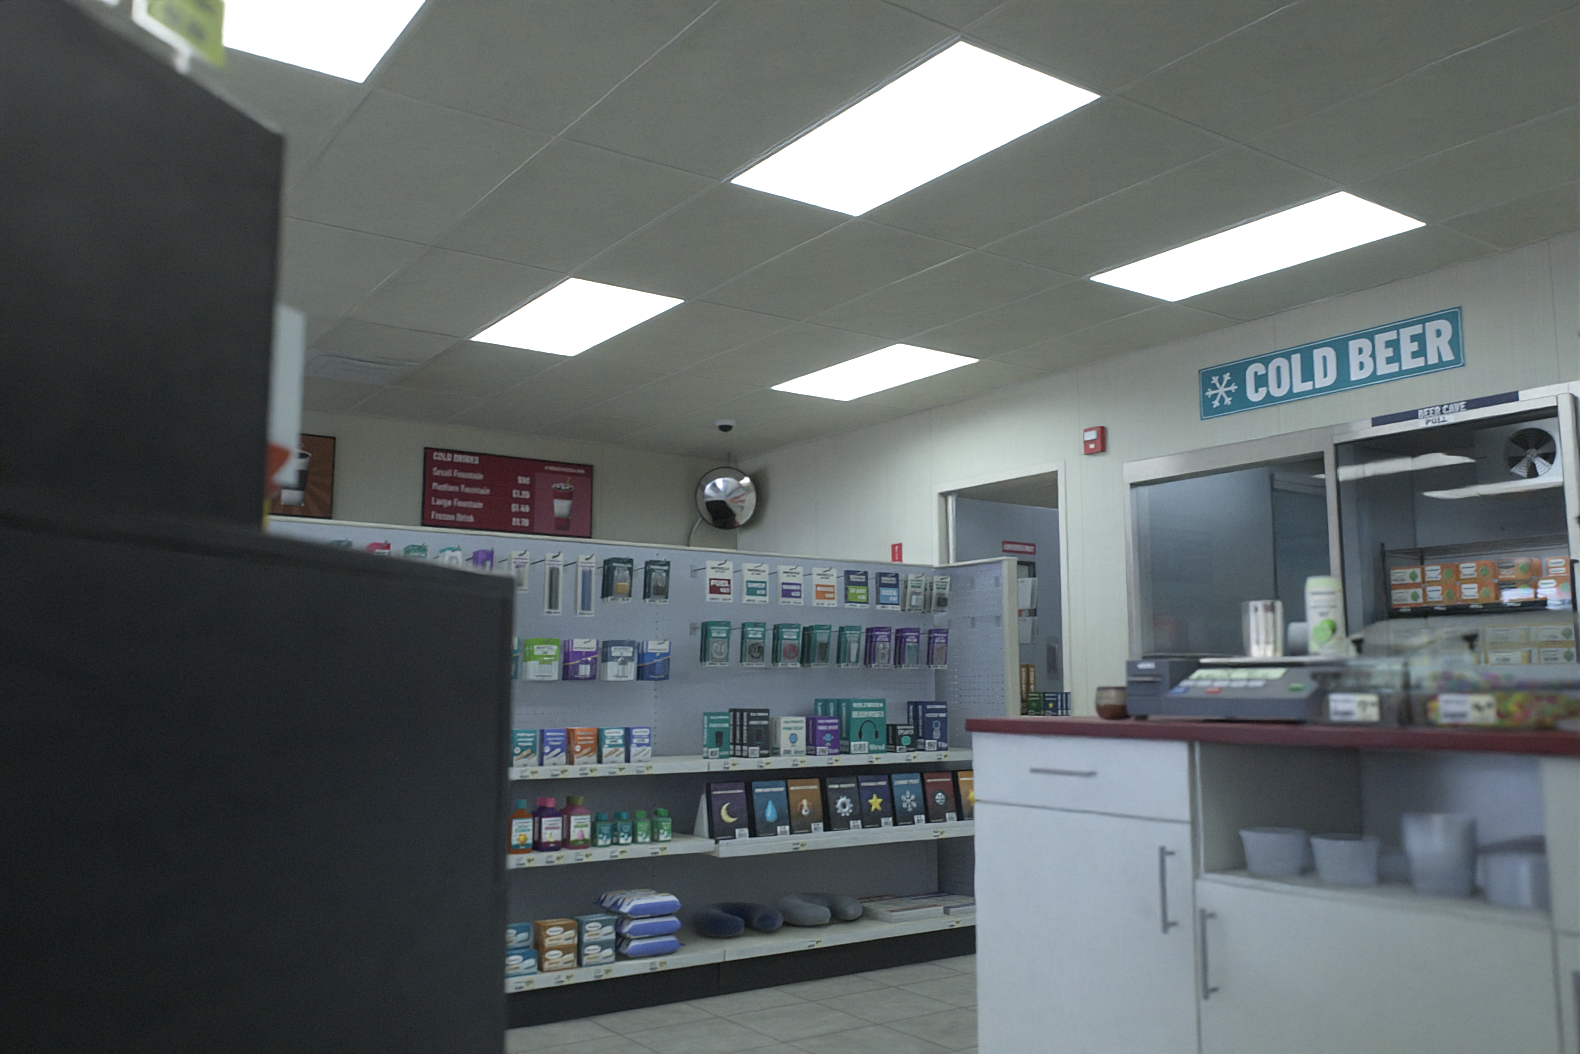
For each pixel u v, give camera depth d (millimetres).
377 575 1406
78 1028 994
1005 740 2734
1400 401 5424
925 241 4995
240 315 1217
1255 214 4712
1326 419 5703
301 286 5552
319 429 7969
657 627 4267
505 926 1647
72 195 1030
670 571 4318
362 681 1368
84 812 1007
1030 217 4741
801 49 3493
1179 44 3467
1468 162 4246
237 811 1175
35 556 971
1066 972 2547
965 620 4935
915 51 3505
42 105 1004
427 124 3957
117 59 1080
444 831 1514
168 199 1132
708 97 3777
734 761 4031
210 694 1146
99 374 1050
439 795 1507
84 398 1034
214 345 1181
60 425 1010
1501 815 2406
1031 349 6589
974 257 5181
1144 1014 2384
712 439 8970
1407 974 1982
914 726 4511
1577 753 1788
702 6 3273
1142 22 3352
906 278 5440
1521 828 2375
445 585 1541
